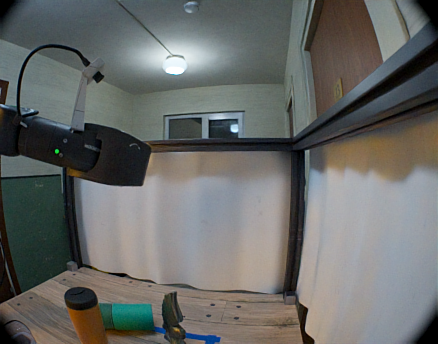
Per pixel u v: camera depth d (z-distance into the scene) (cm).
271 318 62.0
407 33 20.9
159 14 144.8
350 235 35.0
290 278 73.4
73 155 29.3
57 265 196.5
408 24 20.2
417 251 14.5
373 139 27.1
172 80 299.7
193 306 70.7
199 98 333.4
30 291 59.2
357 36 48.0
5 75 127.8
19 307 47.0
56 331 43.6
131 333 52.3
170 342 50.0
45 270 177.9
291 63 189.2
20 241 152.7
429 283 11.9
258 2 130.9
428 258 12.8
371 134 27.5
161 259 85.7
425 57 8.6
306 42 109.4
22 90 152.2
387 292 19.2
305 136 54.5
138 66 243.1
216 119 335.6
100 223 91.0
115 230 91.6
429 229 13.4
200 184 82.5
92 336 36.9
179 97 340.0
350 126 23.4
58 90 200.6
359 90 19.6
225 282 82.3
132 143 32.6
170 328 49.7
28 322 41.9
